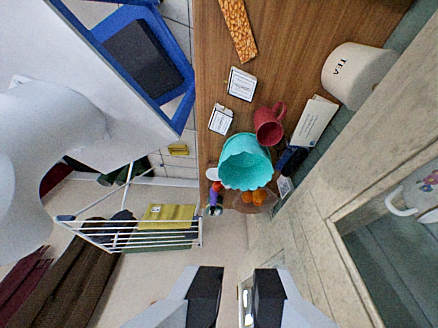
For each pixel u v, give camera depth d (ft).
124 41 2.116
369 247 1.140
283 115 1.217
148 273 3.772
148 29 2.191
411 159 0.337
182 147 4.782
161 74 2.470
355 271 0.445
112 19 2.163
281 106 1.424
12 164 0.818
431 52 0.313
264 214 2.864
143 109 1.366
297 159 1.778
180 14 2.636
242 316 1.689
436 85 0.302
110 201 4.605
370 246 1.134
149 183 5.378
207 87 1.205
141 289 3.541
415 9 0.982
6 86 1.102
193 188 5.879
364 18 1.025
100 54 1.076
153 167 4.791
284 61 1.148
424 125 0.314
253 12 0.925
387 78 0.449
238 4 0.862
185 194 5.591
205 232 4.897
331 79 1.124
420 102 0.324
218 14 0.909
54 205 4.088
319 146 1.795
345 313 0.453
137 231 3.635
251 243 4.717
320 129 1.644
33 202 0.866
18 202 0.801
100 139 1.494
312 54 1.140
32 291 2.933
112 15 2.135
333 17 0.998
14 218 0.773
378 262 1.072
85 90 1.193
